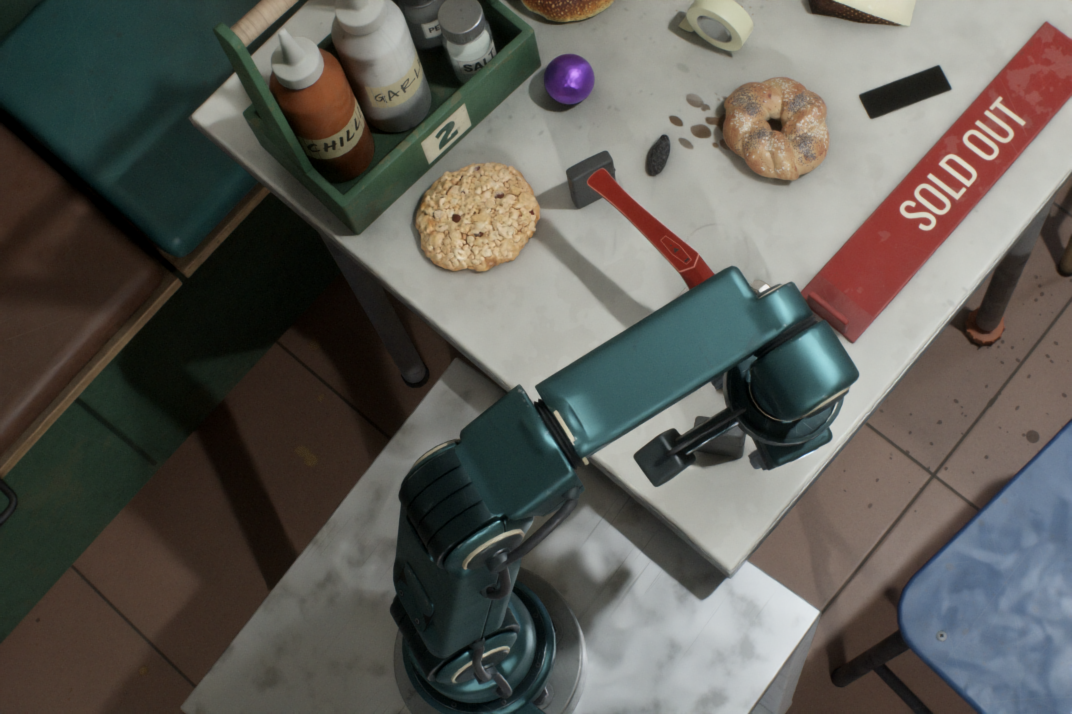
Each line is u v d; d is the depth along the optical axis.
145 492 2.090
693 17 1.359
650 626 1.278
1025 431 1.997
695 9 1.344
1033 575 1.491
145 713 1.991
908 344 1.275
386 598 1.308
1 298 1.685
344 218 1.334
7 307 1.680
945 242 1.300
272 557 2.043
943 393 2.024
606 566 1.298
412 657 1.131
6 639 2.042
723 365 0.846
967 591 1.493
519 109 1.380
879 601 1.946
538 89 1.384
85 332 1.664
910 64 1.357
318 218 1.365
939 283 1.289
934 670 1.476
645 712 1.256
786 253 1.311
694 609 1.279
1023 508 1.514
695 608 1.279
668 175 1.345
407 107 1.338
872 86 1.354
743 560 1.236
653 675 1.265
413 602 0.996
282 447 2.091
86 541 1.983
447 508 0.854
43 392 1.655
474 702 1.160
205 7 1.779
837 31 1.375
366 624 1.302
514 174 1.347
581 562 1.301
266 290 1.953
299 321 2.148
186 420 1.999
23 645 2.037
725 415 0.924
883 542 1.970
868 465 2.004
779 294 0.848
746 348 0.846
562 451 0.846
